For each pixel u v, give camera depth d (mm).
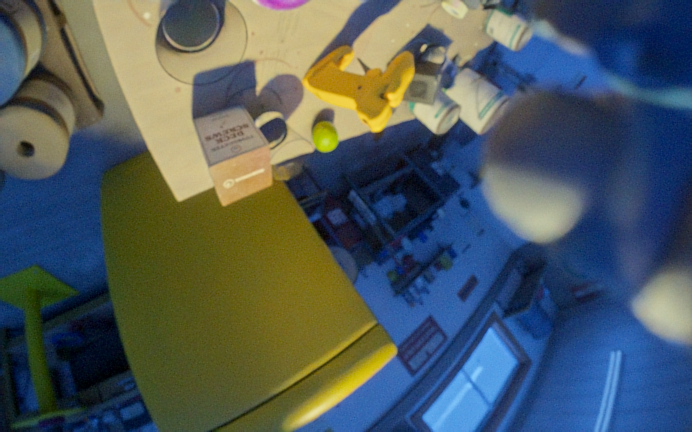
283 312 666
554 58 1686
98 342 1288
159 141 279
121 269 608
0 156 243
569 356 1781
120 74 182
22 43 187
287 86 356
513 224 2897
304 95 394
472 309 2357
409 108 632
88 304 1065
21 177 317
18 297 664
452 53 554
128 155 850
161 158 300
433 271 2369
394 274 2367
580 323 2044
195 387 484
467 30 503
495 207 3077
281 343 613
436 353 1992
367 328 679
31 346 553
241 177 297
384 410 1596
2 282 537
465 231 3058
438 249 2778
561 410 1258
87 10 374
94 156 721
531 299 2119
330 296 720
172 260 676
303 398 532
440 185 2720
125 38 160
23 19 174
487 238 3075
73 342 1046
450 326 2193
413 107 610
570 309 2326
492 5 389
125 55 172
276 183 926
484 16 489
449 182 2702
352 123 548
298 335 635
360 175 2694
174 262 674
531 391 1770
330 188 2474
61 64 367
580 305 2180
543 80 1891
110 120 686
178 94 251
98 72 535
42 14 239
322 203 1778
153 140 271
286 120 414
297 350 609
